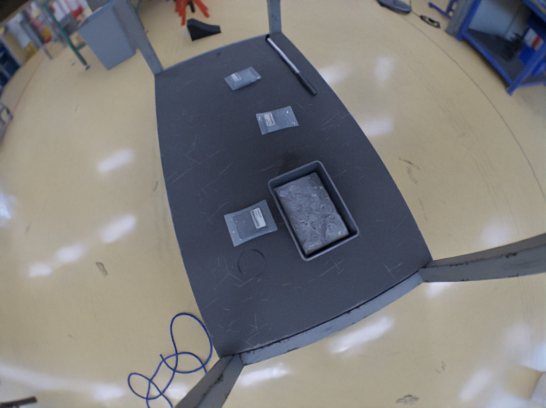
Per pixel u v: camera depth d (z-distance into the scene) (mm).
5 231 752
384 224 572
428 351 548
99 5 205
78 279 667
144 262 695
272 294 526
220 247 570
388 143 817
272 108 715
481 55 1134
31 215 781
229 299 524
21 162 948
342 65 981
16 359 422
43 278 658
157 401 509
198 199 617
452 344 542
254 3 1302
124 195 787
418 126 845
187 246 572
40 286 642
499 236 660
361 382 536
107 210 768
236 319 506
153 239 723
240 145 670
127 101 980
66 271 677
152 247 713
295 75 770
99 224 748
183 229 589
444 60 1041
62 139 948
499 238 657
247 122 699
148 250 710
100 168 841
